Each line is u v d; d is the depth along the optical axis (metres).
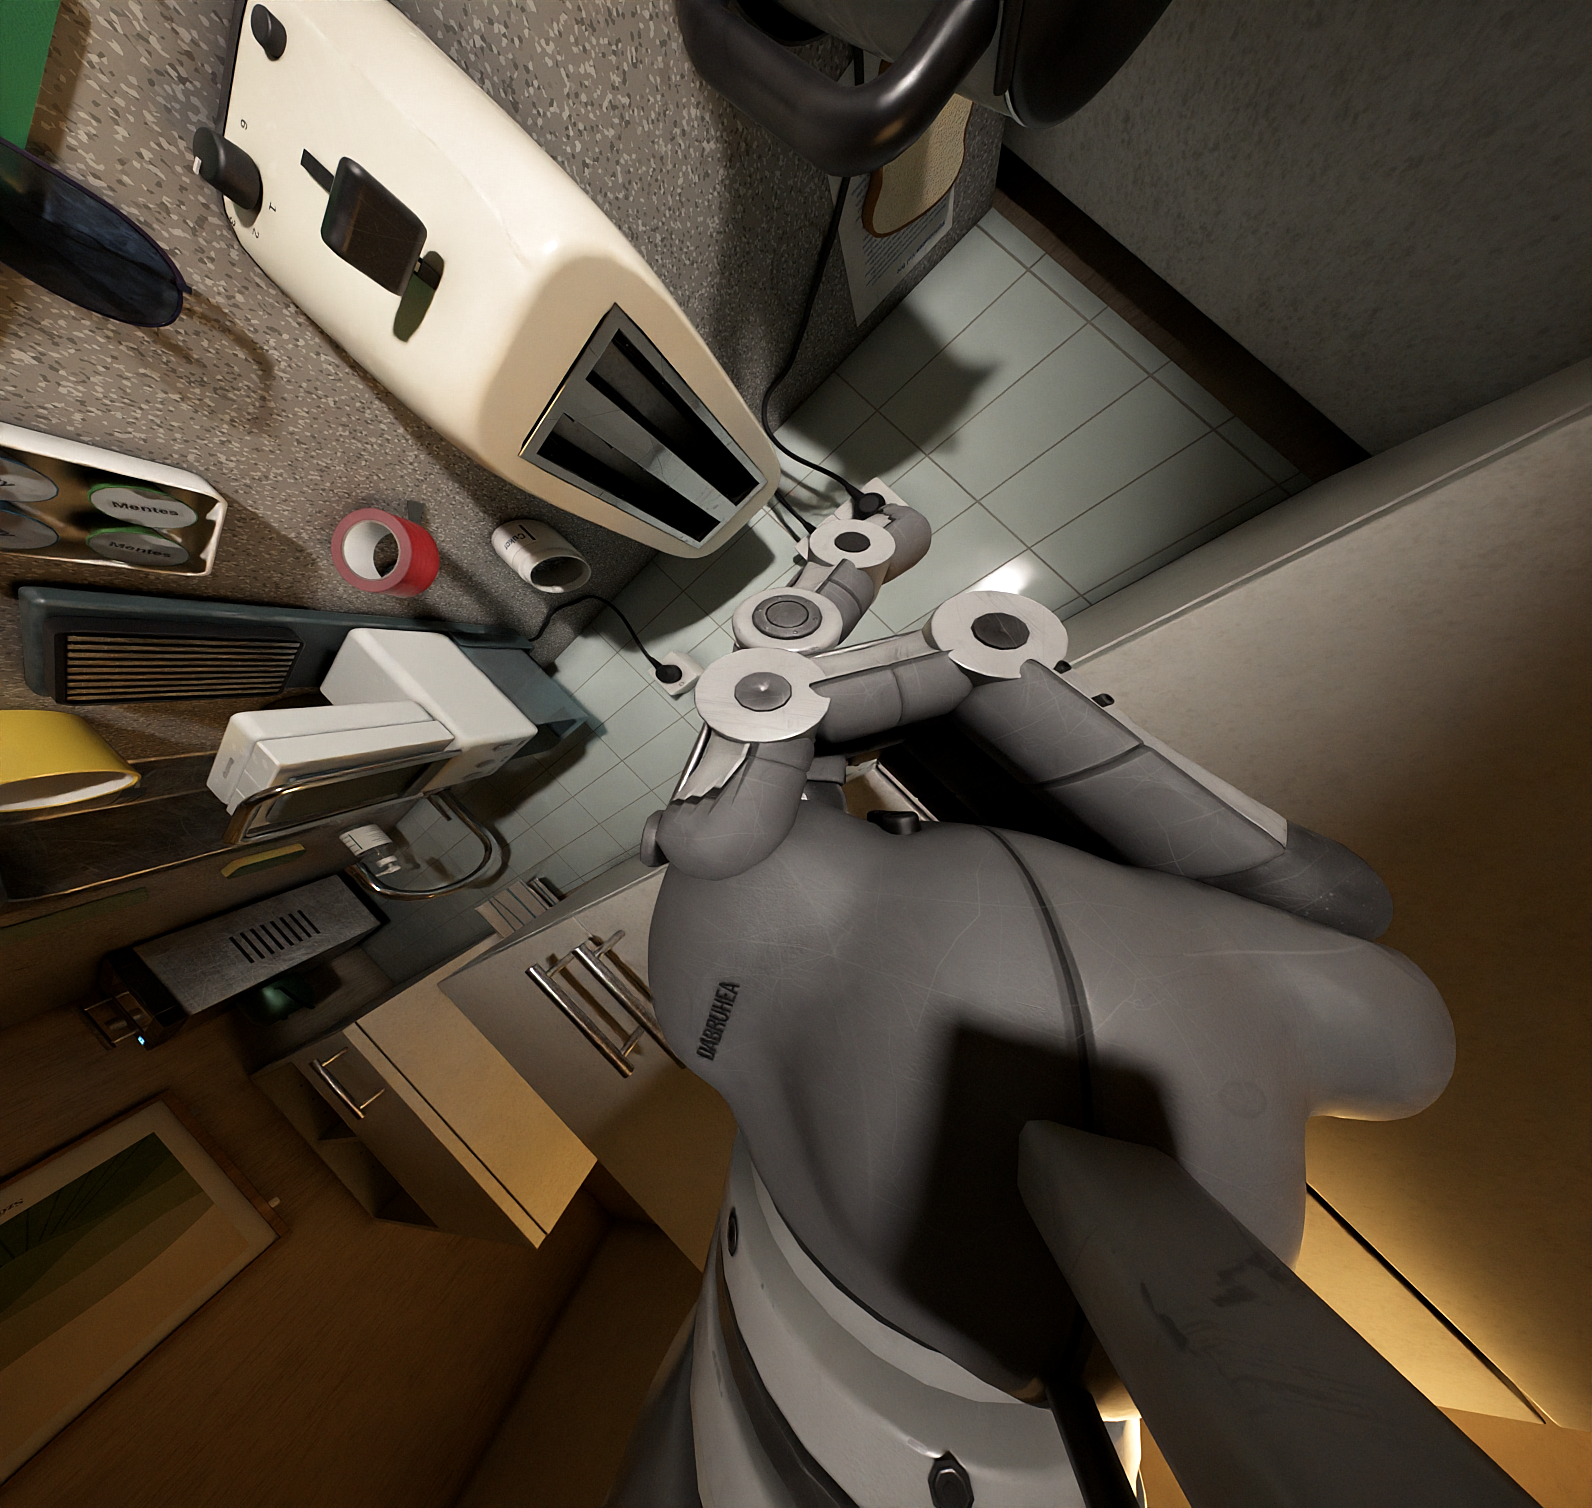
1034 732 0.057
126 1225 0.860
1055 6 0.143
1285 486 0.371
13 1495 0.672
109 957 0.838
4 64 0.140
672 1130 0.437
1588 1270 0.194
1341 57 0.210
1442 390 0.276
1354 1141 0.213
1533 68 0.180
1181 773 0.050
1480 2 0.177
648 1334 0.983
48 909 0.600
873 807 0.251
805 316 0.378
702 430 0.303
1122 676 0.190
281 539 0.320
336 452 0.289
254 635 0.341
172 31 0.150
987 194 0.372
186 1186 0.928
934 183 0.328
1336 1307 0.241
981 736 0.065
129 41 0.147
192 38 0.152
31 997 0.848
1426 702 0.159
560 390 0.193
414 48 0.144
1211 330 0.365
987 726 0.062
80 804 0.622
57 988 0.877
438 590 0.449
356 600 0.405
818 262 0.347
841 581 0.101
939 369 0.431
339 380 0.256
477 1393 0.987
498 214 0.145
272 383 0.242
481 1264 1.116
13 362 0.192
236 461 0.265
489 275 0.153
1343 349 0.296
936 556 0.481
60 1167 0.857
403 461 0.316
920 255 0.391
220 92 0.161
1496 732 0.155
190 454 0.251
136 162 0.167
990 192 0.372
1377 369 0.291
